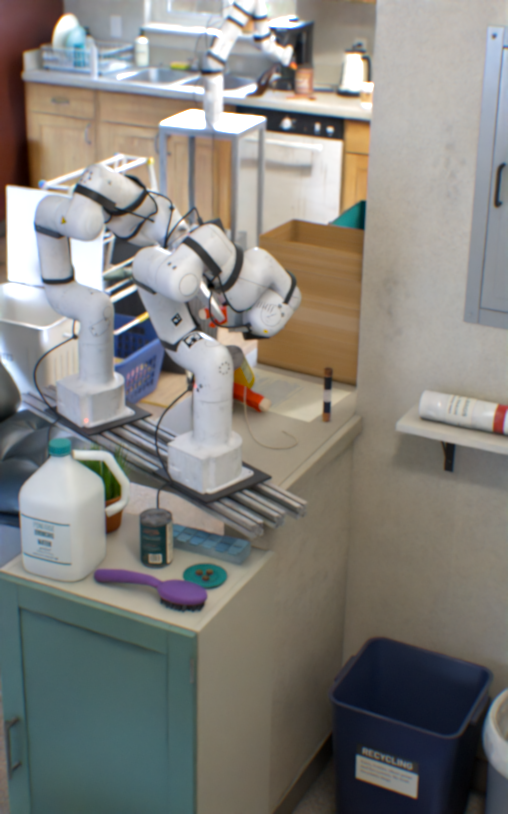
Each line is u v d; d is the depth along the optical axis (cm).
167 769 259.3
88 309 287.8
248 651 268.8
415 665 321.0
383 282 296.5
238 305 260.0
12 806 284.0
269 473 282.2
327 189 670.0
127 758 263.4
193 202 674.2
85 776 271.0
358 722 299.0
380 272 295.9
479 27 267.0
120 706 259.3
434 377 298.7
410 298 294.7
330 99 670.4
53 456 255.5
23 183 772.1
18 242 505.7
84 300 288.5
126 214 287.8
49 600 257.3
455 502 307.3
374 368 305.0
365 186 659.3
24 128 762.8
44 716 270.5
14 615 263.3
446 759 292.2
